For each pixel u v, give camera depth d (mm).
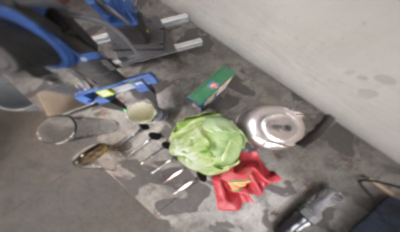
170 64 354
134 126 326
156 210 294
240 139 198
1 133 1191
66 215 1076
